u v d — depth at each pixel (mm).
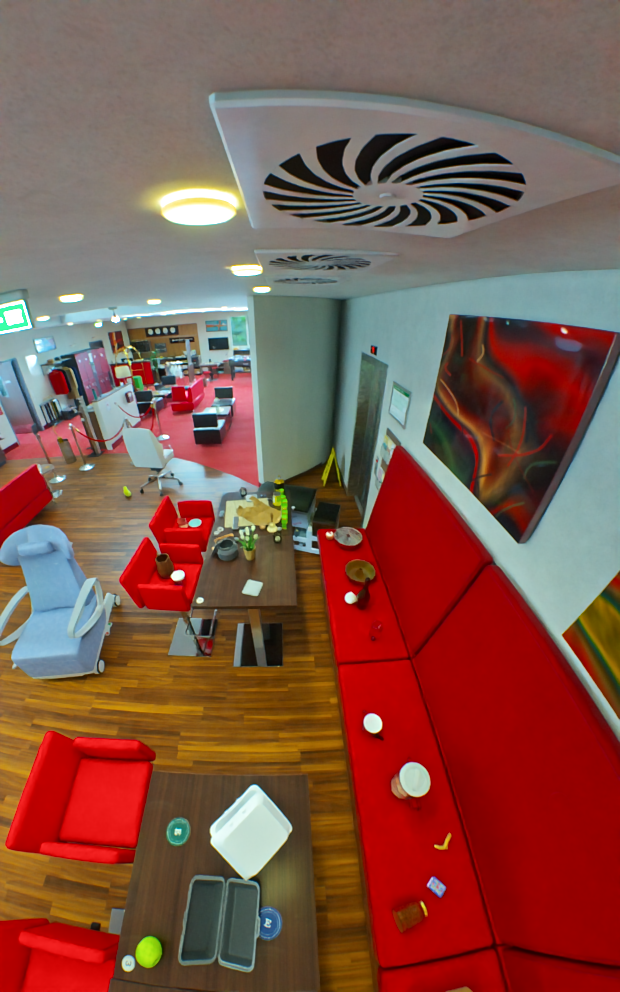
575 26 89
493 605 1167
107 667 2363
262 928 637
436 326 1723
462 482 1489
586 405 762
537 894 625
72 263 803
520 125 200
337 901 1188
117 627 2706
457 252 805
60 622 2209
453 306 1511
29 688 2135
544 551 1008
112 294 1867
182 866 772
